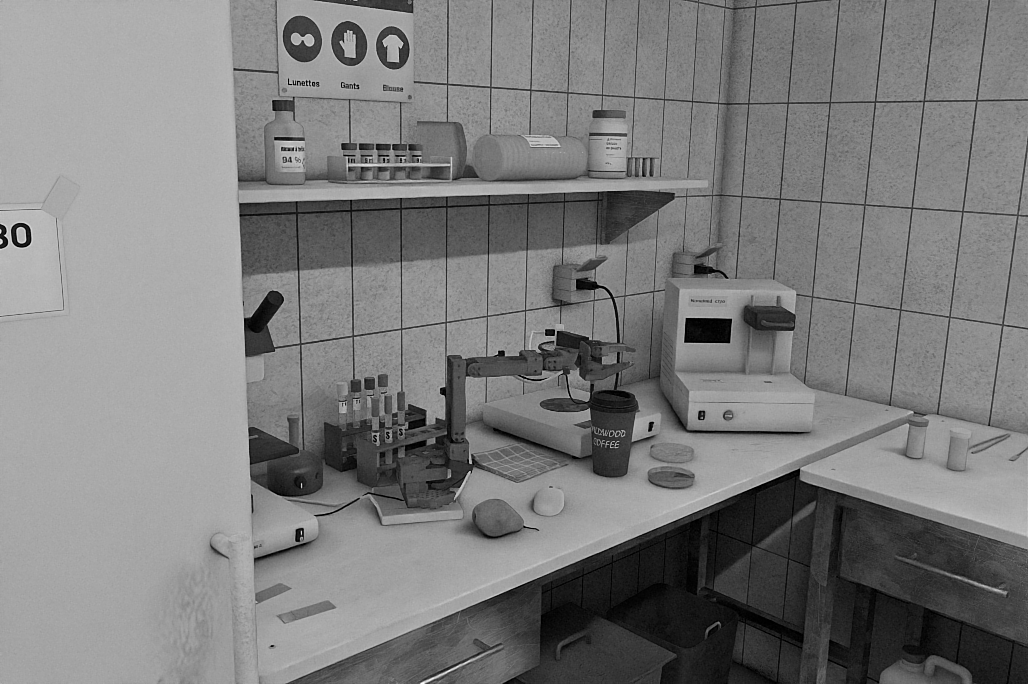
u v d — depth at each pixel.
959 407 2.255
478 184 1.733
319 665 1.183
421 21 1.868
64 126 0.818
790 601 2.675
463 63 1.958
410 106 1.885
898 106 2.265
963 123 2.162
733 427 2.091
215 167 0.918
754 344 2.237
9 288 0.809
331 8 1.724
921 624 2.320
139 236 0.879
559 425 1.935
